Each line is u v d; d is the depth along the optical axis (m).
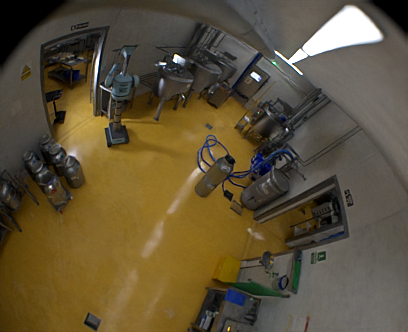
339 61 0.608
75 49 2.375
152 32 1.773
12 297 0.688
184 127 3.946
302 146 3.751
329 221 5.749
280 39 1.465
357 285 1.089
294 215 5.123
